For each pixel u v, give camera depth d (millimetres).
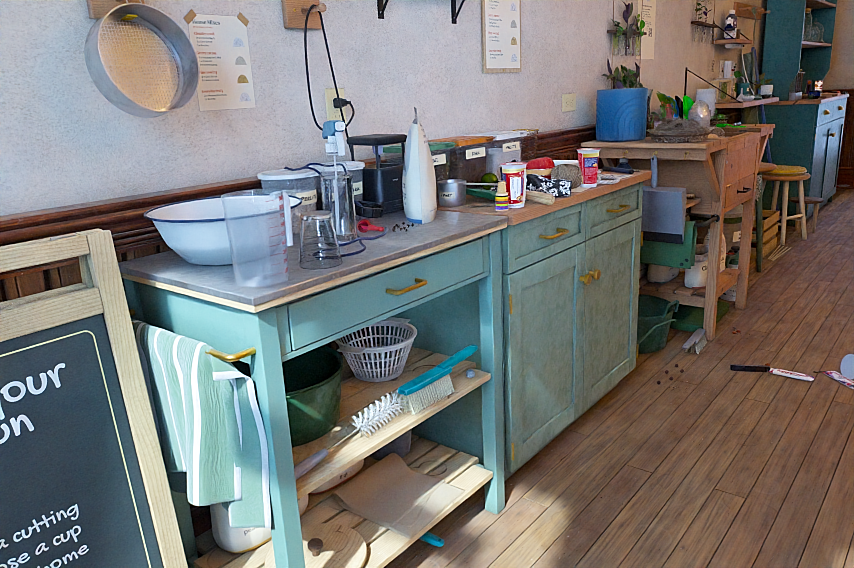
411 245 1362
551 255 1876
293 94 1673
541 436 1963
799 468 1949
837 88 6307
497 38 2300
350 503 1633
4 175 1200
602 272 2159
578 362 2092
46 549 1094
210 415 1145
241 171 1585
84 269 1156
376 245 1378
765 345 2833
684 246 2691
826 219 5153
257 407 1142
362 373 1667
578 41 2767
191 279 1187
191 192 1453
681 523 1730
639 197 2293
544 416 1978
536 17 2493
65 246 1094
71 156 1284
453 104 2178
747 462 1987
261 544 1516
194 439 1144
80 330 1123
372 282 1298
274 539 1226
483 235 1578
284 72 1642
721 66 4230
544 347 1918
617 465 2006
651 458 2033
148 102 1387
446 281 1485
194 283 1160
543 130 2645
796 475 1919
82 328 1126
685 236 2681
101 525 1162
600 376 2262
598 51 2917
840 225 4933
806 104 4734
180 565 1273
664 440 2131
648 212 2668
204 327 1214
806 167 4829
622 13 3049
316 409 1383
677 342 2912
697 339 2776
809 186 4848
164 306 1288
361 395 1603
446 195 1776
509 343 1749
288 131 1676
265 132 1623
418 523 1568
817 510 1755
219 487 1172
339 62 1776
